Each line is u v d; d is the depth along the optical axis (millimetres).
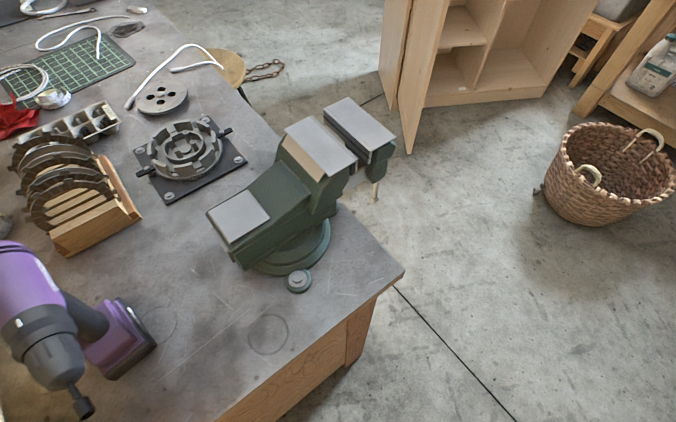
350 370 1372
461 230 1717
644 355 1412
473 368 1380
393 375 1364
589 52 2186
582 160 1850
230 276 623
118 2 1123
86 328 470
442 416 1291
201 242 659
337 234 671
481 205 1798
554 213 1776
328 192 534
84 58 958
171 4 2835
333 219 689
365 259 643
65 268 629
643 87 1942
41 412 508
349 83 2315
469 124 2116
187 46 983
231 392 524
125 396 520
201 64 941
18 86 892
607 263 1629
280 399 933
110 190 623
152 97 862
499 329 1462
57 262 635
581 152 1812
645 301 1533
